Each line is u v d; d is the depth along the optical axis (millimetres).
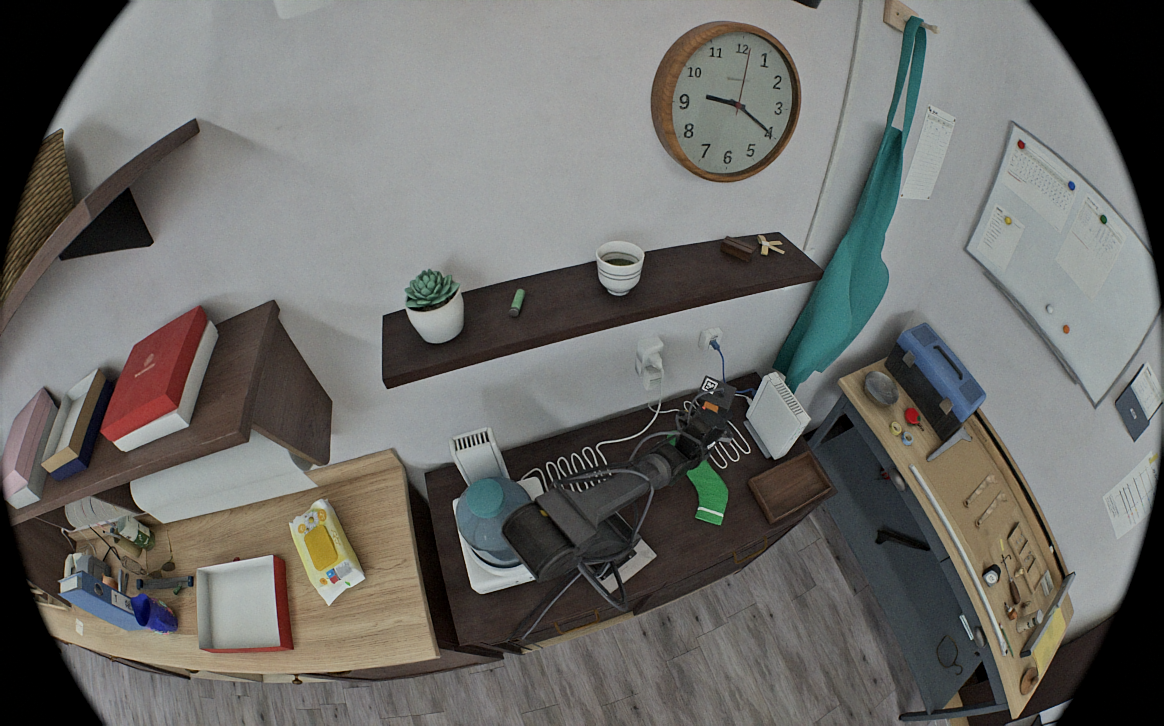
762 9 403
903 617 1096
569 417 1025
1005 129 619
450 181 508
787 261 704
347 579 692
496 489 629
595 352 878
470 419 902
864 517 1409
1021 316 826
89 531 588
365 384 718
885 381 1204
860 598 1383
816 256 883
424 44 353
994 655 549
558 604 760
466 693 1243
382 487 876
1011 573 687
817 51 470
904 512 1392
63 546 480
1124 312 340
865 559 1290
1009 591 651
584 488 931
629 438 1010
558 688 1271
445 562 815
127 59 134
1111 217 303
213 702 950
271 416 464
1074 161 383
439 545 840
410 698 1205
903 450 1047
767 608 1427
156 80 193
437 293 530
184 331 389
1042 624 489
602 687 1271
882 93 552
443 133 453
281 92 317
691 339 958
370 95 376
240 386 402
